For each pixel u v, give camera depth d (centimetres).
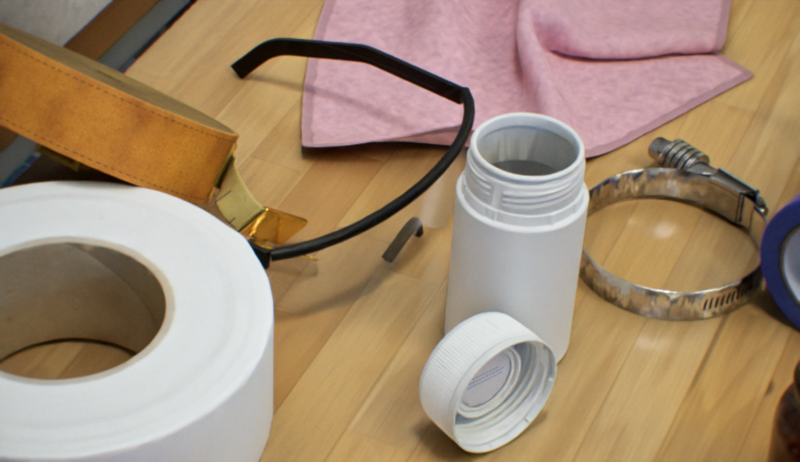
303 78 93.5
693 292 79.9
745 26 99.1
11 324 76.1
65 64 76.8
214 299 72.5
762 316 81.4
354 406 76.0
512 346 75.4
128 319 76.5
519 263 73.7
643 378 78.1
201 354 70.1
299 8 98.4
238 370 69.5
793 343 80.2
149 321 75.5
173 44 95.2
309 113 91.0
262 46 91.5
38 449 66.0
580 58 95.8
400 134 90.0
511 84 93.7
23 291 75.5
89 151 76.2
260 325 71.4
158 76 93.0
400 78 88.4
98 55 101.4
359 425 75.2
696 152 86.9
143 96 79.2
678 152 86.9
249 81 93.1
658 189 86.9
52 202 76.3
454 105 92.1
